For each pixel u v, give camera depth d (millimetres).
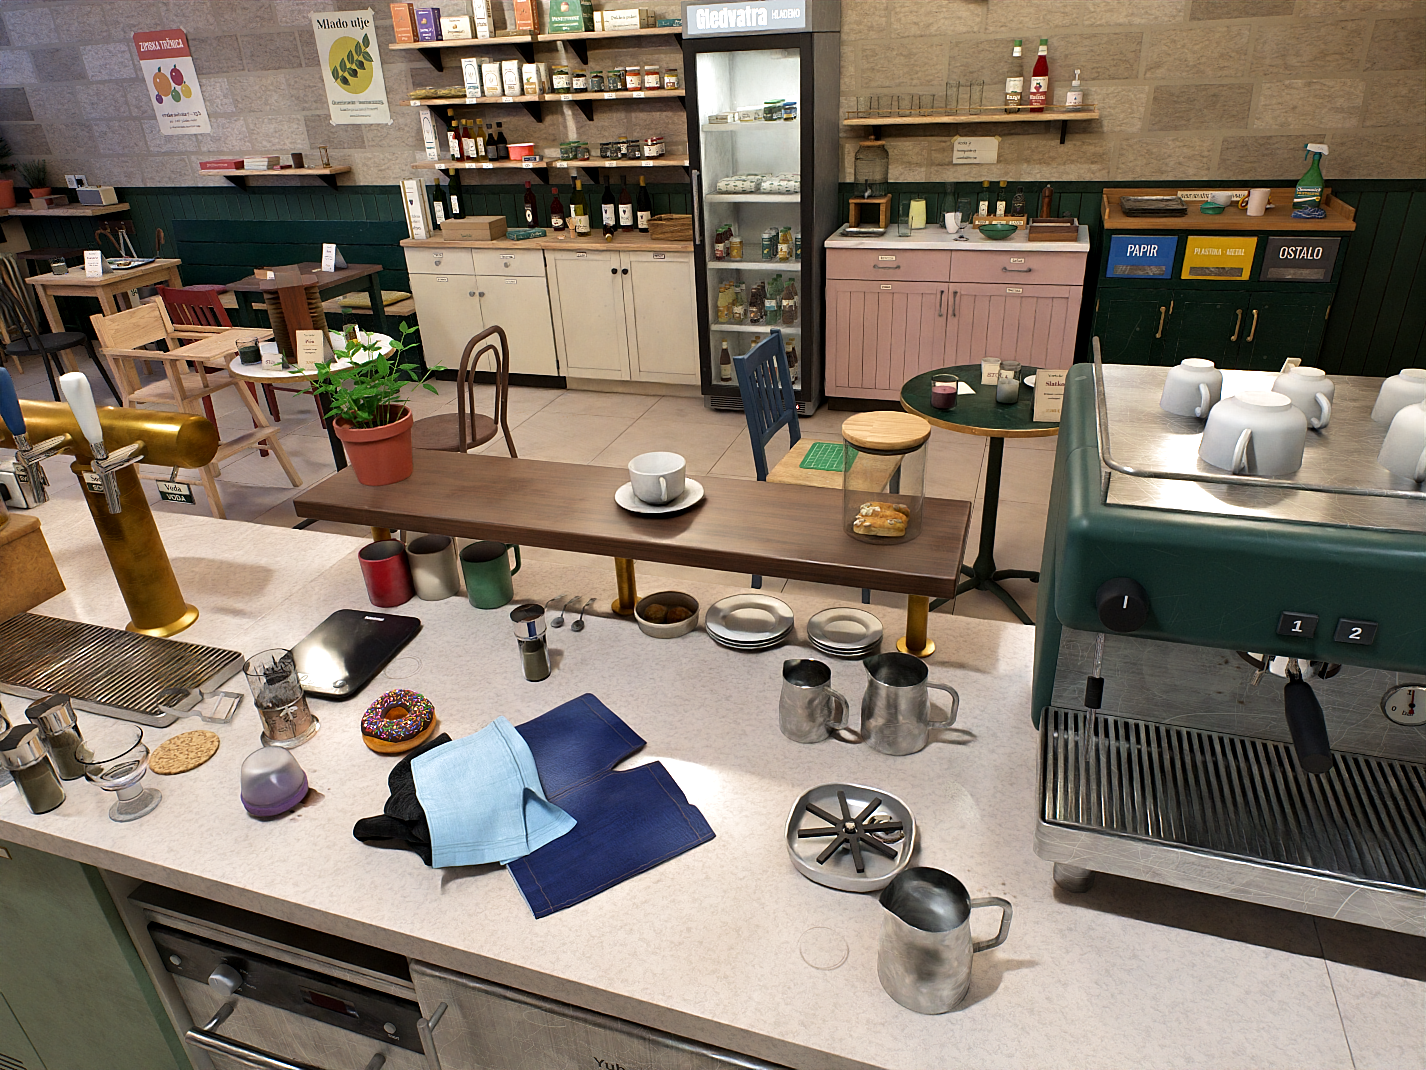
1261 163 4255
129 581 1549
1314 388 979
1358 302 4375
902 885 942
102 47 5937
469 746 1218
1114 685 1081
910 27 4457
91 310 6988
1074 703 1108
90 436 1307
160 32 5751
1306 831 929
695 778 1224
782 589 3381
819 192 4482
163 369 6305
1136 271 4159
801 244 4455
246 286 4952
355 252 5969
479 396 5490
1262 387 1108
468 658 1495
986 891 1041
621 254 4972
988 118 4344
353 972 1195
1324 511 822
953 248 4358
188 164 6127
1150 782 999
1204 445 931
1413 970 931
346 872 1109
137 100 6031
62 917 1316
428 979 1050
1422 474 842
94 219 6586
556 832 1142
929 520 1403
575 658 1481
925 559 1299
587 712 1348
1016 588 3310
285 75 5619
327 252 5195
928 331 4592
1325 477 883
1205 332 4174
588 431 4891
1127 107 4324
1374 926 888
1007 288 4377
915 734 1231
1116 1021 897
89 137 6285
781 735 1293
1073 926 995
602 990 956
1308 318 4021
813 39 4071
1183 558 822
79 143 6334
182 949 1301
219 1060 1437
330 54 5458
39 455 1386
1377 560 773
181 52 5767
